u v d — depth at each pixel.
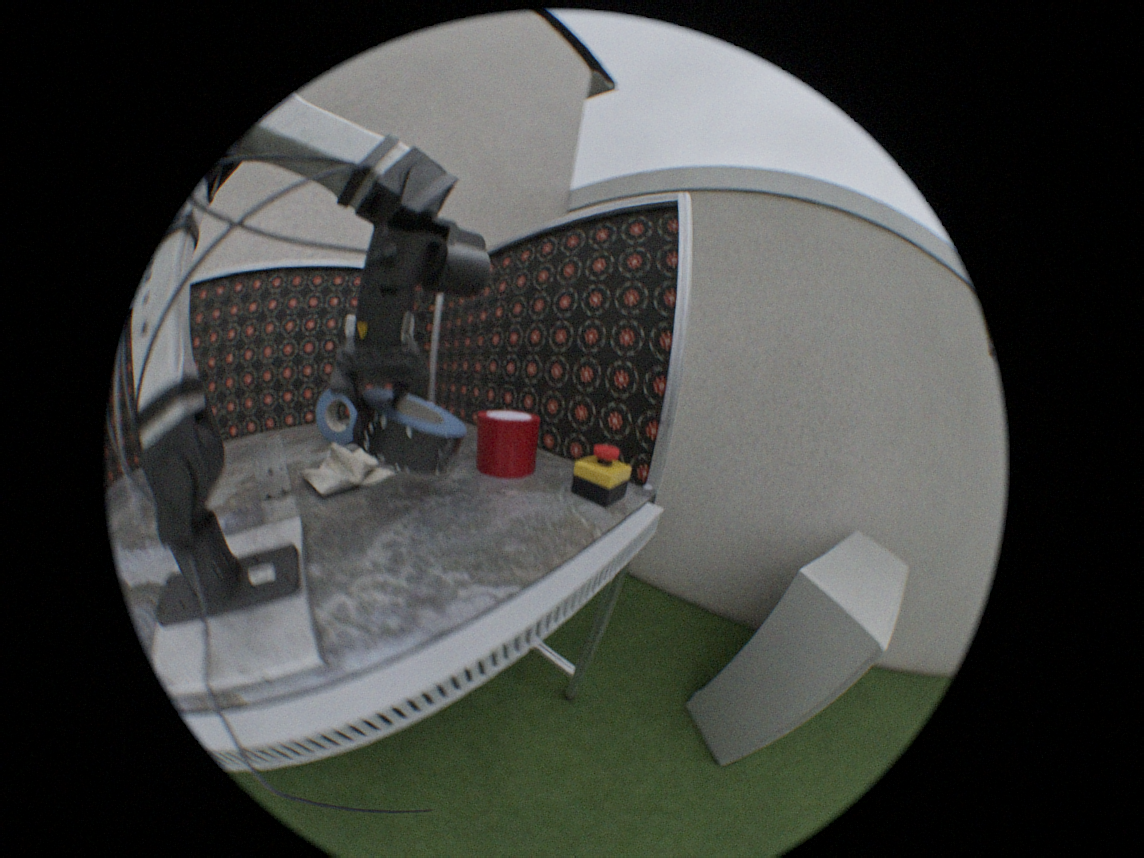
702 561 1.197
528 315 0.591
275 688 0.052
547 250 0.512
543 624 0.202
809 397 0.747
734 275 0.823
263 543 0.149
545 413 0.610
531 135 0.743
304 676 0.075
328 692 0.077
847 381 0.599
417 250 0.149
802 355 0.727
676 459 1.222
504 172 0.817
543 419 0.617
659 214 0.326
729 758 0.343
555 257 0.503
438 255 0.171
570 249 0.472
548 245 0.507
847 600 0.288
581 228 0.440
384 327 0.173
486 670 0.158
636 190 0.924
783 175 0.367
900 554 0.408
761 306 0.791
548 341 0.566
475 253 0.195
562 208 1.208
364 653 0.116
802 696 0.265
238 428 0.414
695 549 1.217
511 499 0.377
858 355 0.526
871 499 0.568
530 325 0.592
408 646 0.136
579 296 0.488
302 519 0.225
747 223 0.668
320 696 0.071
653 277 0.379
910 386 0.334
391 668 0.116
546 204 1.112
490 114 0.497
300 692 0.063
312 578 0.156
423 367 0.207
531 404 0.635
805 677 0.290
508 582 0.221
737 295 0.848
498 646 0.158
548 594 0.216
